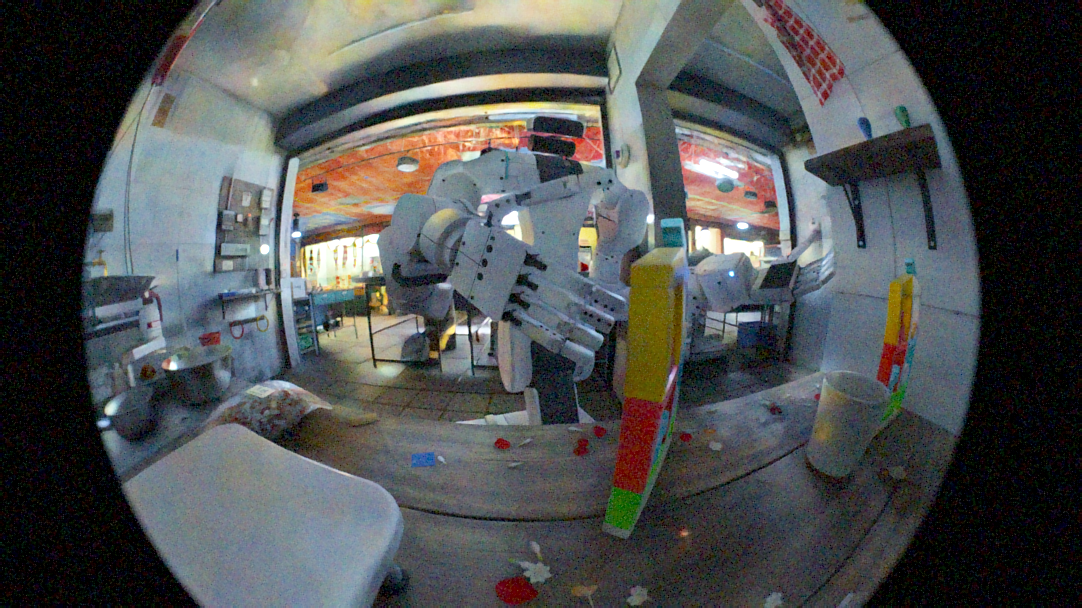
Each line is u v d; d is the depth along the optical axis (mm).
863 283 202
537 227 536
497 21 1090
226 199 1054
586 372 641
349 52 1026
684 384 1886
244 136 1030
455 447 242
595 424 285
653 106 1118
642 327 114
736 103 1406
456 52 1386
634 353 117
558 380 615
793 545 55
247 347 1440
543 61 1412
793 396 246
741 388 1623
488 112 2510
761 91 1236
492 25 1128
